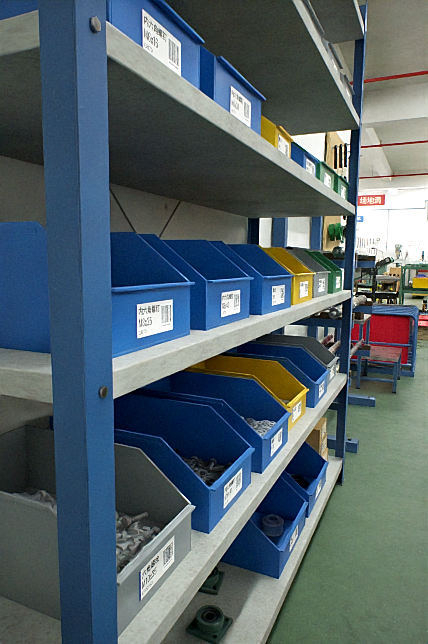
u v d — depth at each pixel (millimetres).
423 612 1225
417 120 7450
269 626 1053
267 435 1002
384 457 2199
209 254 921
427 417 2778
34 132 678
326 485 1706
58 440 439
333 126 1739
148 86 494
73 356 419
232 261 955
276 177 1017
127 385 483
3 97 532
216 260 916
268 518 1405
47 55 392
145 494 749
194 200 1418
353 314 2184
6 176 863
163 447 789
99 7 401
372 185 14398
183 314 661
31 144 749
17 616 590
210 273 925
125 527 698
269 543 1197
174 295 633
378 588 1313
